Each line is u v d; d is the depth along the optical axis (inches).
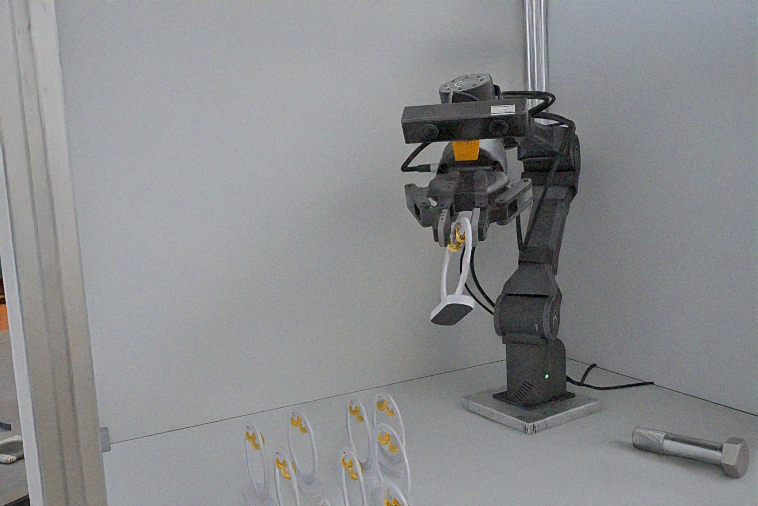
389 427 26.66
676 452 30.04
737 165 34.65
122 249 35.63
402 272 43.76
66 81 33.78
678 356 39.19
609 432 33.93
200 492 29.68
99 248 35.09
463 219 23.12
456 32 44.28
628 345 42.58
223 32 37.22
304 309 40.74
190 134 36.81
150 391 36.86
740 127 34.30
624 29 40.35
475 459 31.57
